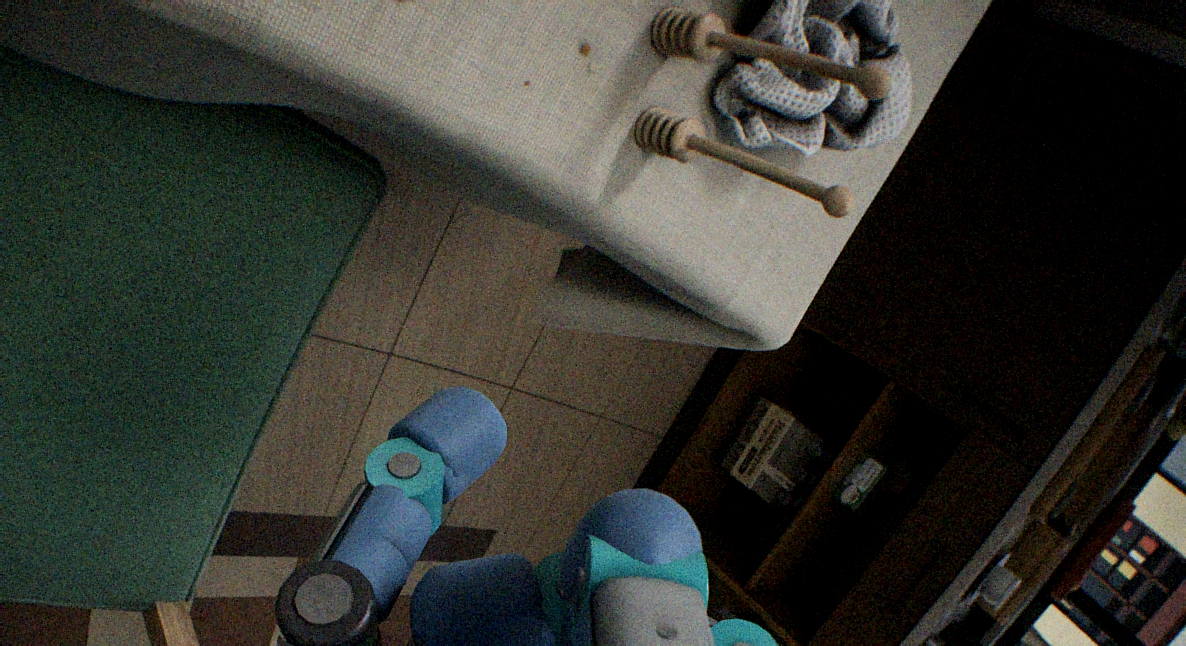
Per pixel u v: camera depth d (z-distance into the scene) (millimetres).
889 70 248
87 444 479
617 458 1695
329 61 180
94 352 434
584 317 515
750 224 332
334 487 1268
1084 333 935
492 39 197
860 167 340
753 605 1536
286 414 1097
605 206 278
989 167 1004
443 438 113
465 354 1214
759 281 371
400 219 951
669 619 72
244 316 481
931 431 1588
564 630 100
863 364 1336
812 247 373
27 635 1078
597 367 1423
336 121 788
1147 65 921
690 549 81
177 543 592
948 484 1170
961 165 1044
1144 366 877
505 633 101
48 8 154
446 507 1482
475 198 373
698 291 360
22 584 521
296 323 512
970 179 1037
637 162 268
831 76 179
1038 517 1071
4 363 396
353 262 964
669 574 79
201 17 151
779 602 1641
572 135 242
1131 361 874
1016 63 1155
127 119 336
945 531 1183
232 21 156
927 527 1210
